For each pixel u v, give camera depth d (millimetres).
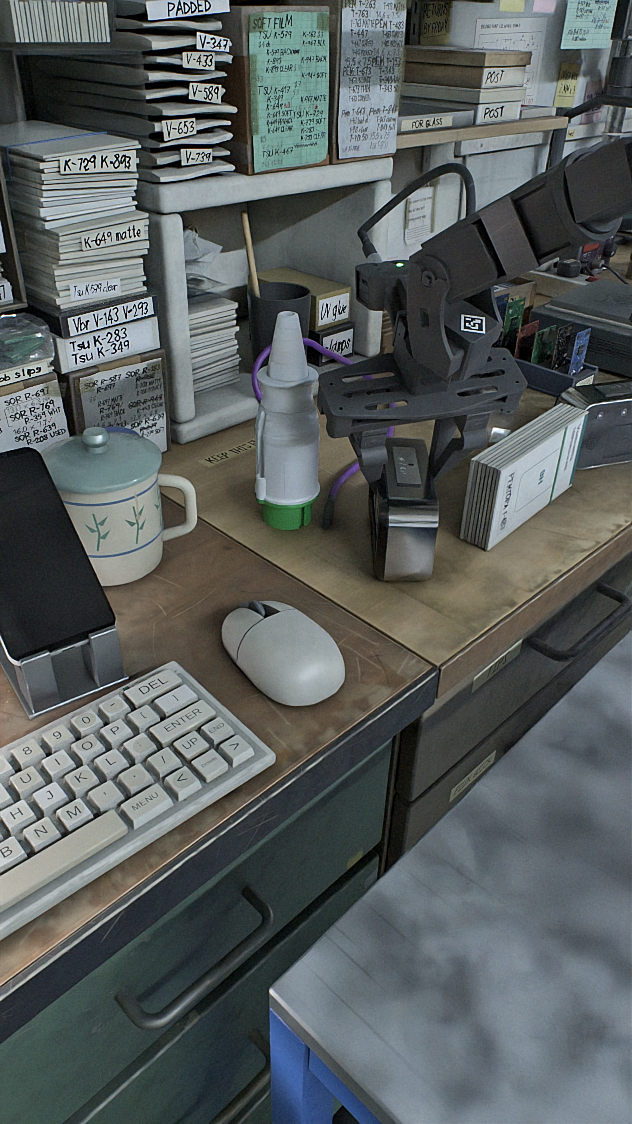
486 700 694
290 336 619
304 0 766
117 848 423
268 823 478
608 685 557
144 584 635
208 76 691
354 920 409
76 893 413
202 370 880
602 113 1591
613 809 470
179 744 475
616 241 1603
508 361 597
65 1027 458
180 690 513
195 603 616
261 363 880
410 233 1334
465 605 622
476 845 447
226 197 743
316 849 594
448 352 505
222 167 729
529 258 431
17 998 377
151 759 465
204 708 500
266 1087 746
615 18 1239
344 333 968
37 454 558
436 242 467
